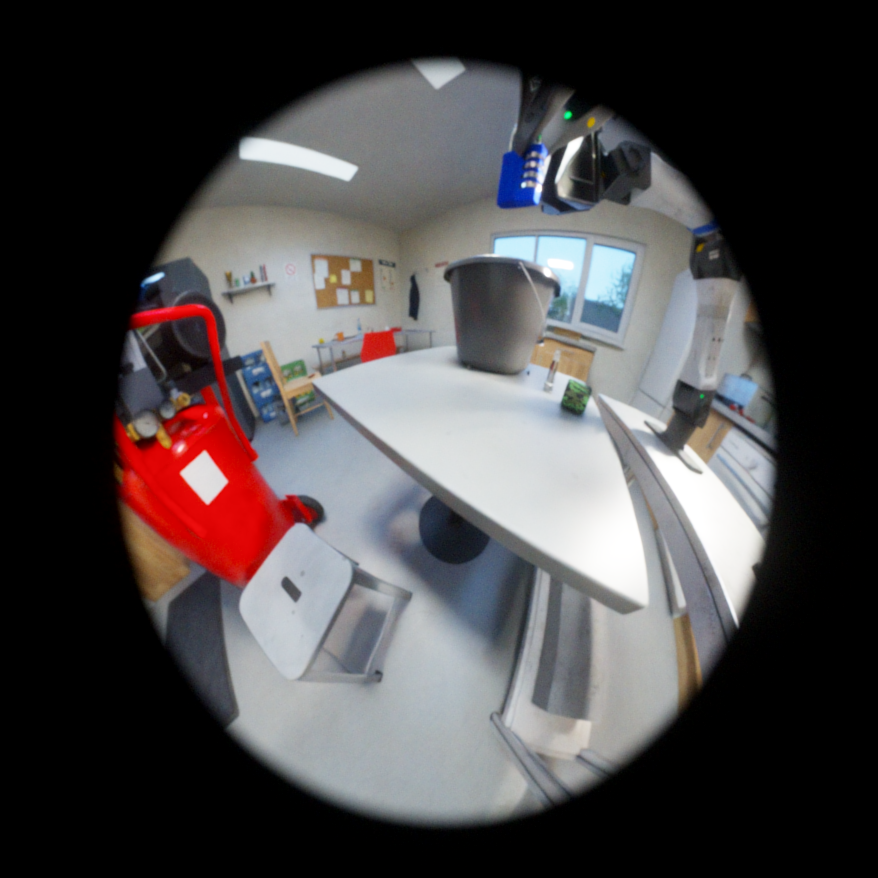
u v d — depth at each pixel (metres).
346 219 1.485
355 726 0.207
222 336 0.246
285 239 1.059
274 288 1.257
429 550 0.744
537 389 0.350
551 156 0.061
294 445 1.295
